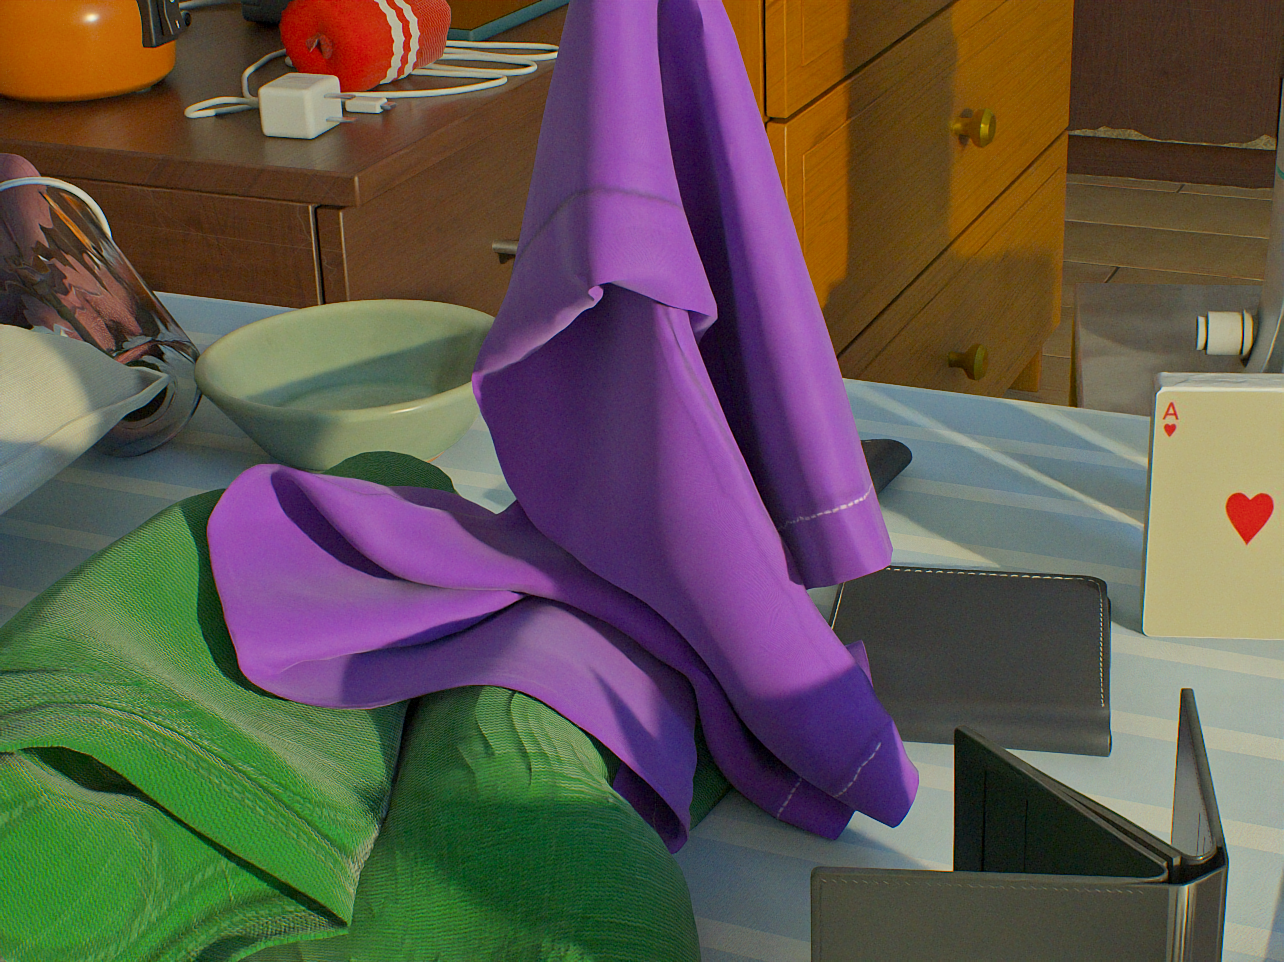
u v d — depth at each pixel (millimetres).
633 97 587
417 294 1260
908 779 655
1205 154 2966
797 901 645
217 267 1220
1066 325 2534
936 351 1935
